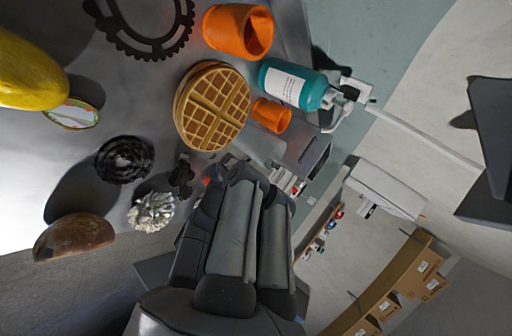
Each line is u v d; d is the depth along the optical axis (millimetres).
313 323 1725
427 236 1209
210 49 252
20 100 90
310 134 499
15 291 844
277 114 399
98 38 138
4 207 151
